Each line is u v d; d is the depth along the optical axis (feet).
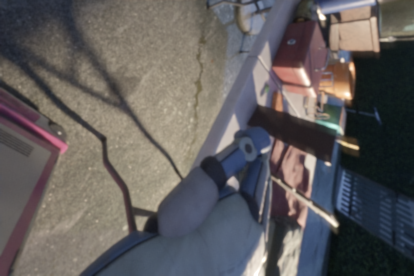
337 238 11.006
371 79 15.845
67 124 2.318
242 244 0.208
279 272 1.141
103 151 2.241
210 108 4.116
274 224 1.243
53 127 2.106
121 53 2.794
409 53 15.308
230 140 1.071
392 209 10.808
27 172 1.282
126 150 2.819
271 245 1.194
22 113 1.750
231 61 4.679
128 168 2.834
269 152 1.072
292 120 1.034
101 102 2.591
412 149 11.412
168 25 3.388
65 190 2.292
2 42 1.946
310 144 0.869
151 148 3.107
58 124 2.256
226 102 1.195
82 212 2.411
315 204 0.808
